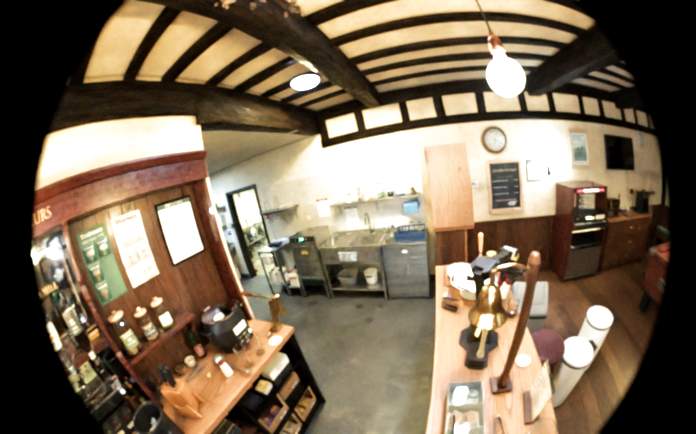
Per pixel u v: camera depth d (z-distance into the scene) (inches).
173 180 40.53
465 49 60.21
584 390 30.99
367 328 106.14
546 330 40.59
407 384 68.78
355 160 130.21
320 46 44.59
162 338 33.41
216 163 132.08
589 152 75.41
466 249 102.30
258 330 56.42
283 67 60.60
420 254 111.35
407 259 114.54
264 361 44.24
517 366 26.17
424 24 44.04
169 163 39.01
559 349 32.96
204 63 42.66
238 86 65.07
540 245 105.95
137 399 24.11
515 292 59.07
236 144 99.28
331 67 57.41
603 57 18.77
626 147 55.58
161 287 41.04
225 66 49.23
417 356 81.24
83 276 20.30
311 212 150.89
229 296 61.58
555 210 96.60
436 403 25.75
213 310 47.22
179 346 41.99
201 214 54.53
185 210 49.87
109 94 23.14
